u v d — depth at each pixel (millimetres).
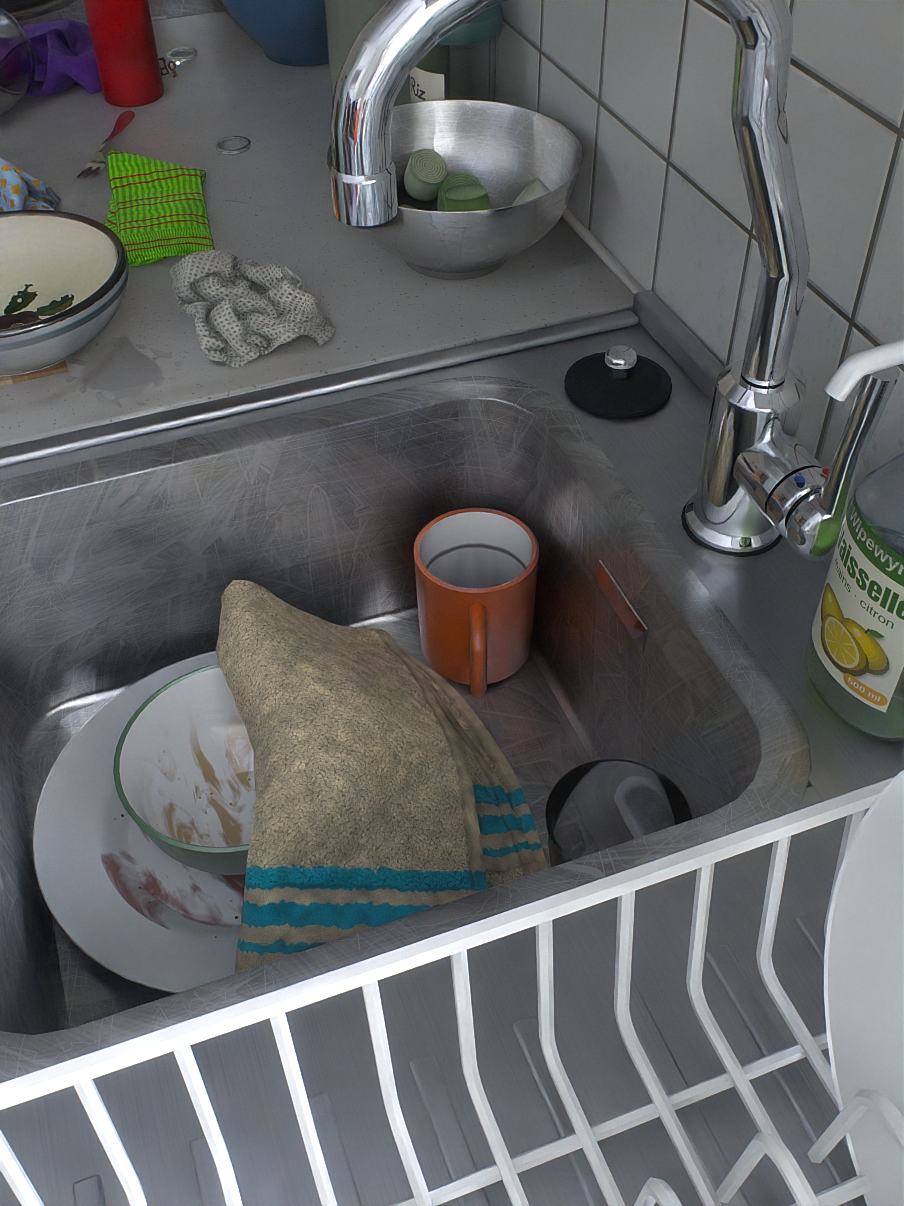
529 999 460
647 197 774
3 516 680
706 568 630
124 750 670
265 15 1047
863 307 592
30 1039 449
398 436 744
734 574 626
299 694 658
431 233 755
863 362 409
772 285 541
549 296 814
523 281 829
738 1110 428
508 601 735
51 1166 417
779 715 556
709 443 611
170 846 627
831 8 555
